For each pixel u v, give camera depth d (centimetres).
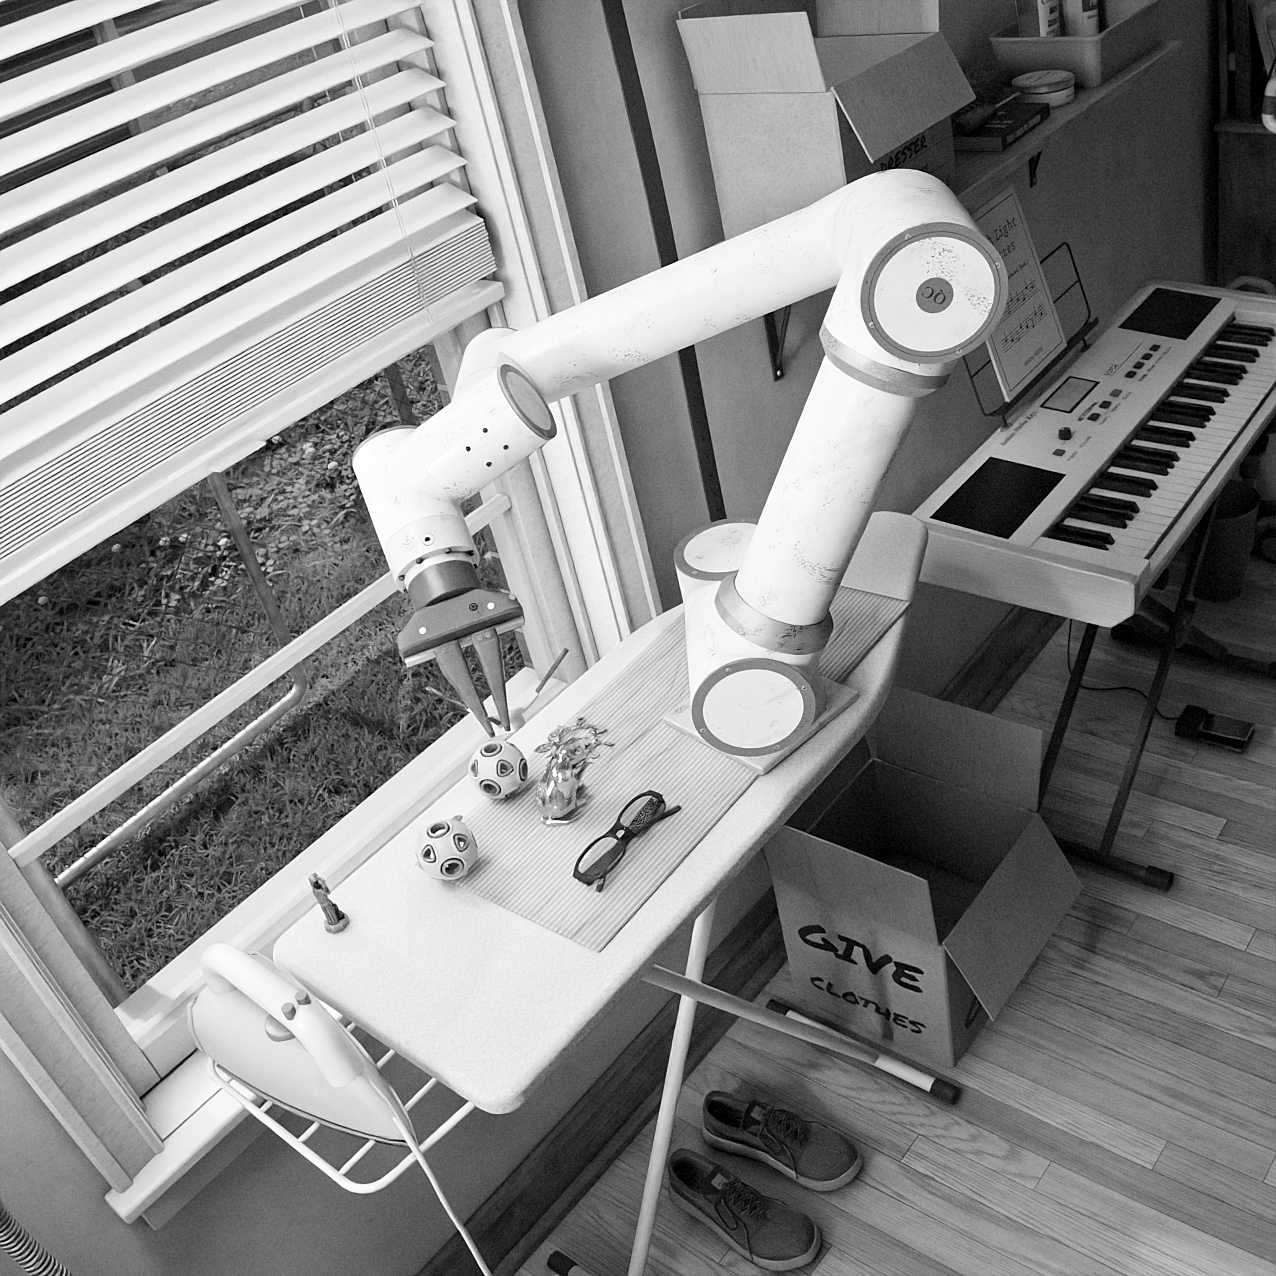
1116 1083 195.6
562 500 170.1
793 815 210.3
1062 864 205.5
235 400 128.2
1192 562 230.3
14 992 121.0
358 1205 167.0
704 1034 219.0
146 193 118.6
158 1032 146.1
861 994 210.0
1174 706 261.3
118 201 117.4
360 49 132.4
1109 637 283.8
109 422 118.8
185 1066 148.5
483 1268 121.2
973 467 204.9
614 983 121.8
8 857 126.7
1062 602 183.2
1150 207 285.8
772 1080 210.9
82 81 108.3
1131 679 271.0
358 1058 113.0
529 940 128.2
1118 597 176.3
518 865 137.1
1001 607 272.1
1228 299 237.5
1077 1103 194.5
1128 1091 194.0
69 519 117.9
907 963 196.5
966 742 209.5
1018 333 214.0
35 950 131.2
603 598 176.5
